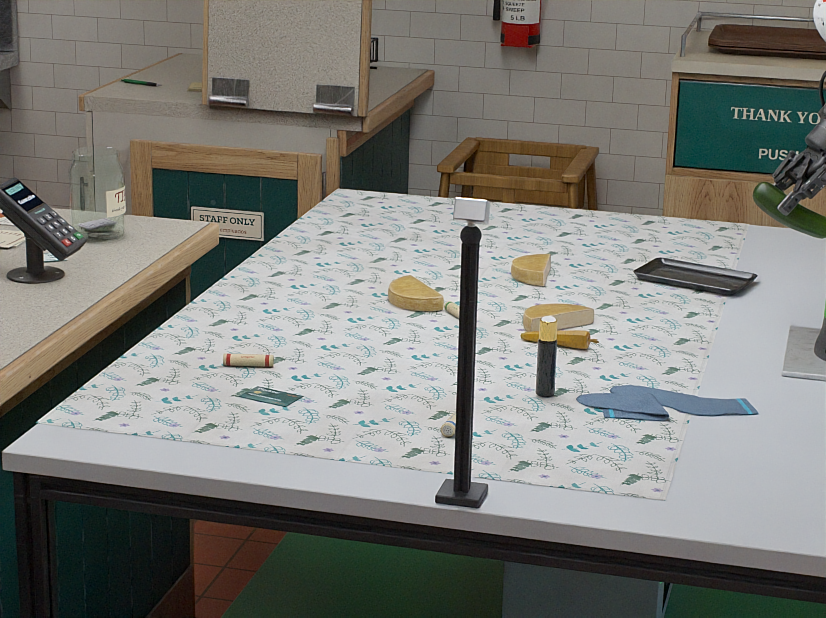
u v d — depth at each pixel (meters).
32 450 2.468
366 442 2.524
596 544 2.276
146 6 5.334
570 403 2.695
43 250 3.026
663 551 2.256
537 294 3.232
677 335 3.024
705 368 2.868
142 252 3.236
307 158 4.500
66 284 3.035
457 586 3.445
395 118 4.993
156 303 3.357
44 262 3.159
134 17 5.353
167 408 2.633
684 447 2.538
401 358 2.875
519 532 2.299
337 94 4.447
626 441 2.552
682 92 4.501
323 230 3.623
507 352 2.917
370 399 2.691
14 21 5.425
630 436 2.571
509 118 5.163
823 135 2.960
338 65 4.434
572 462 2.472
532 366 2.853
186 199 4.620
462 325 2.267
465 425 2.307
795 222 2.973
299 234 3.589
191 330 2.986
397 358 2.874
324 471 2.422
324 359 2.861
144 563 3.427
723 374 2.842
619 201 5.156
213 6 4.480
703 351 2.946
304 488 2.365
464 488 2.334
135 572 3.385
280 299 3.165
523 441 2.542
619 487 2.391
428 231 3.635
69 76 5.462
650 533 2.255
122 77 4.915
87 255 3.209
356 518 2.365
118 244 3.284
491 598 3.400
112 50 5.402
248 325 3.019
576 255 3.489
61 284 3.034
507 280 3.313
